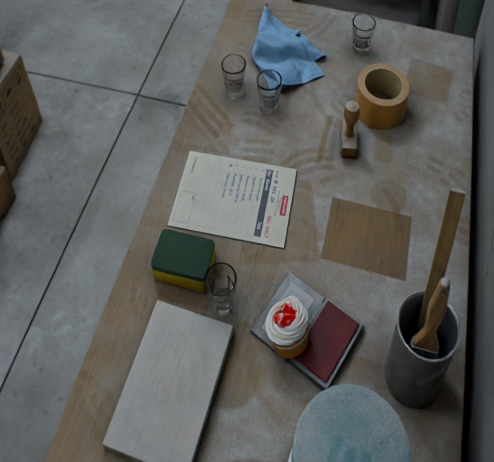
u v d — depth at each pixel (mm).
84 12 2839
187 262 921
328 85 1186
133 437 792
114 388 846
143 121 2423
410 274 944
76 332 1907
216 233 989
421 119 1132
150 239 987
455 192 697
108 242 2098
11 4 2896
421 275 943
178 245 938
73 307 1957
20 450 1700
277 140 1105
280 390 843
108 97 2505
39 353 1868
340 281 939
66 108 2474
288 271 950
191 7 2841
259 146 1097
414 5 2836
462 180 1049
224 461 789
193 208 1018
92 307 1957
